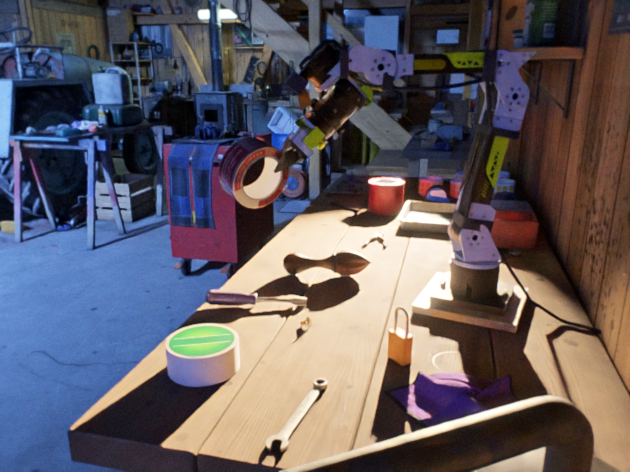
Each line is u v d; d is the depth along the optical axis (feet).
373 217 5.698
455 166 14.967
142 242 14.105
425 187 6.401
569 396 2.595
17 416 7.079
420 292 3.792
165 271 12.089
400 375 2.770
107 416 2.451
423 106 27.376
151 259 12.850
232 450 2.230
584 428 0.846
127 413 2.472
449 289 3.575
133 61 30.170
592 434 0.865
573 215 4.137
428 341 3.113
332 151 21.509
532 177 6.261
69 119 16.459
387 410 2.488
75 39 26.422
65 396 7.501
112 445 2.312
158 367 2.849
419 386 2.635
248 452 2.219
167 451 2.244
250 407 2.511
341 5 19.851
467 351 3.004
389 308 3.556
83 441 2.347
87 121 14.354
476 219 3.311
